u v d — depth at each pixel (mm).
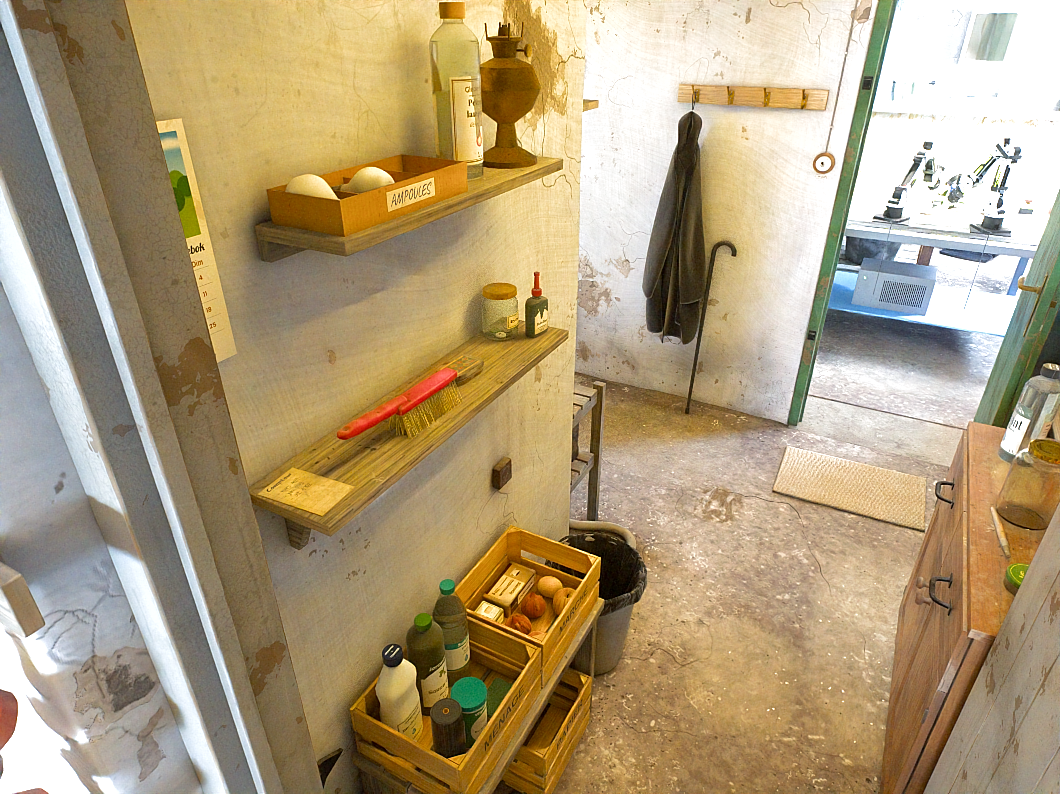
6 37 354
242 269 937
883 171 4474
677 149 3052
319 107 987
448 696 1564
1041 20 5562
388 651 1364
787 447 3296
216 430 531
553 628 1575
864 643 2297
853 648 2279
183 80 802
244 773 655
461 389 1297
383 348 1246
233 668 589
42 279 398
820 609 2425
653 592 2495
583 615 1759
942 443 3342
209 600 547
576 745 1974
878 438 3387
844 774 1906
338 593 1301
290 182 914
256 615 618
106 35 397
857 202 4386
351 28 1005
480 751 1349
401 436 1155
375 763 1447
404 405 1126
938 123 4227
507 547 1886
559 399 2031
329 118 1008
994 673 1146
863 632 2337
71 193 388
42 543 480
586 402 2464
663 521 2840
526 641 1558
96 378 439
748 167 3056
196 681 574
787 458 3215
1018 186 4175
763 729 2023
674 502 2949
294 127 957
